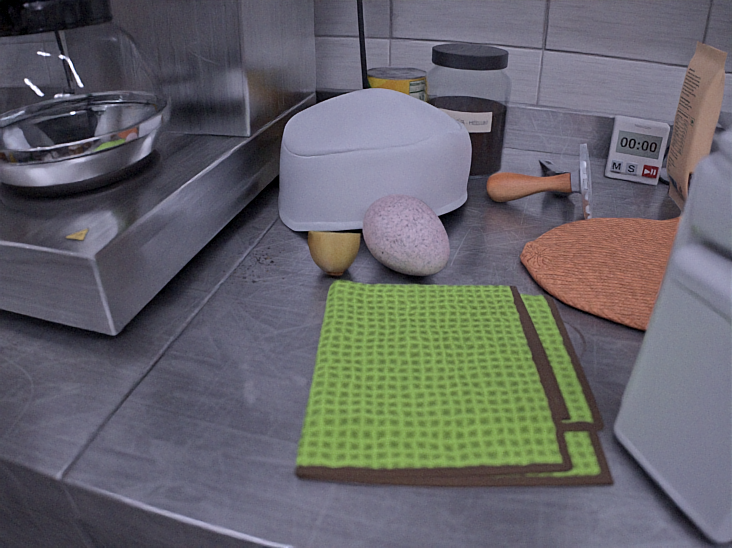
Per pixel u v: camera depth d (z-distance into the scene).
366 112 0.481
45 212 0.374
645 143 0.610
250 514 0.254
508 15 0.664
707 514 0.231
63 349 0.355
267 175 0.570
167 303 0.408
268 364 0.351
